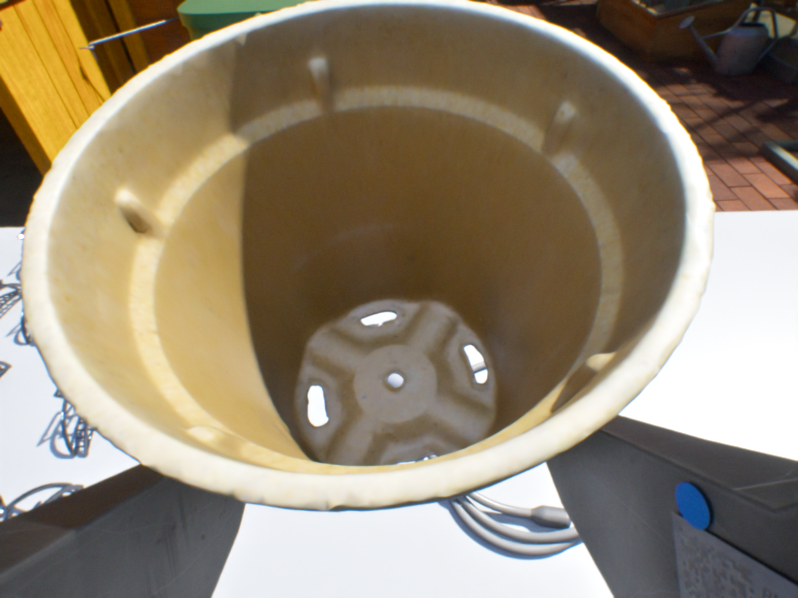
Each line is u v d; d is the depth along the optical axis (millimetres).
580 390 61
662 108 72
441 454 128
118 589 59
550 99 90
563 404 64
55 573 50
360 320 152
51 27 1111
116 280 76
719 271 593
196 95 90
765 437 426
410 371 139
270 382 124
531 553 360
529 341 114
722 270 594
